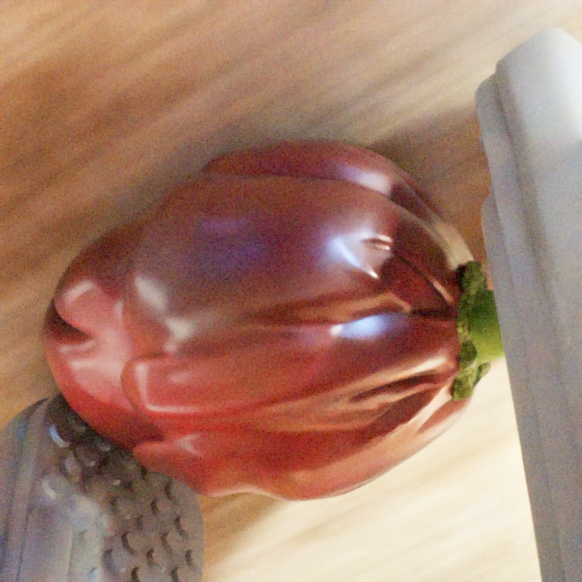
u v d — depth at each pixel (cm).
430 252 14.9
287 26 15.7
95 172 16.8
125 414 16.4
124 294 15.7
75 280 16.2
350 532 21.1
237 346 14.6
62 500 16.6
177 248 14.9
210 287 14.6
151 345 15.4
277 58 16.0
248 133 16.6
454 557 21.6
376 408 15.0
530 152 13.2
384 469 15.8
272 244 14.4
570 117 13.4
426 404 15.1
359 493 20.6
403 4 15.6
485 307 15.3
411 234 14.8
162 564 17.4
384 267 14.5
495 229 13.0
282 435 15.3
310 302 14.3
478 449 20.1
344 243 14.4
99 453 17.7
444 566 21.8
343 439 15.3
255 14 15.6
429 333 14.8
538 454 10.8
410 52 16.0
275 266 14.4
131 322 15.5
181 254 14.8
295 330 14.5
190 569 17.9
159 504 18.0
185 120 16.4
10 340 18.4
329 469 15.4
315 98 16.3
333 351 14.5
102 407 16.6
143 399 15.2
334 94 16.3
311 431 15.2
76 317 16.2
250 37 15.8
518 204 13.0
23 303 18.0
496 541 21.5
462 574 21.9
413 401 15.2
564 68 14.0
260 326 14.5
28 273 17.7
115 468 17.7
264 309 14.4
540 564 10.2
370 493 20.6
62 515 16.0
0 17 15.4
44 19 15.5
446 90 16.3
